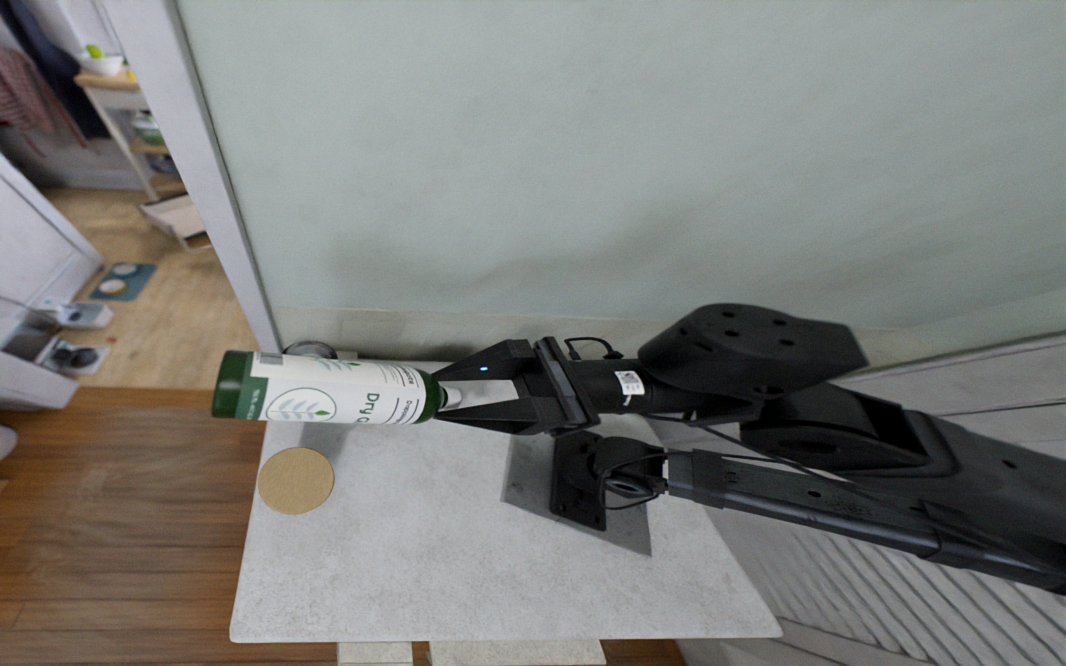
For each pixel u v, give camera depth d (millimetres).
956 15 198
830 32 206
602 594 402
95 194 2471
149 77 221
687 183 311
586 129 265
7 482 1127
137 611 928
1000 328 509
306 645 901
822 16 199
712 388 204
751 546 791
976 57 217
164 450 1232
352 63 225
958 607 532
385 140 275
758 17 200
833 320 565
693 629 385
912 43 211
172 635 899
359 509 450
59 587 953
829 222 355
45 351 1354
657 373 222
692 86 235
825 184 310
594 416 219
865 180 306
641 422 566
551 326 595
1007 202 327
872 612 620
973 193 318
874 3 194
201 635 902
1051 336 473
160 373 1455
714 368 191
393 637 366
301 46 216
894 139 269
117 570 986
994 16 198
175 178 2288
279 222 365
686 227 365
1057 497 174
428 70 228
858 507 269
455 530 439
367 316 568
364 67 227
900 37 208
